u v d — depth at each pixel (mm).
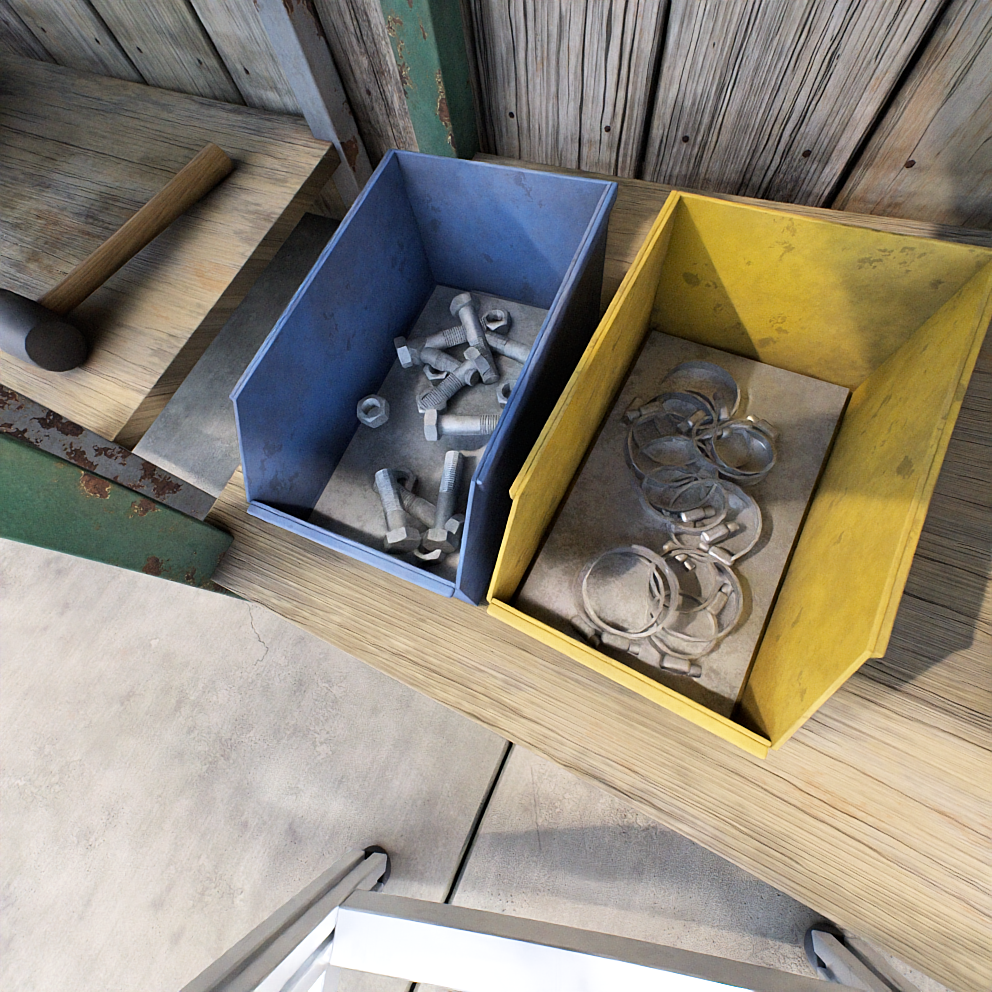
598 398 342
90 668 647
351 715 575
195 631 643
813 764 301
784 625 300
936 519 339
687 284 363
